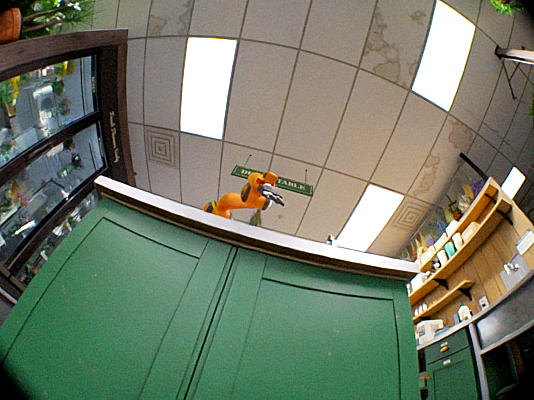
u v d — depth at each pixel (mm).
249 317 400
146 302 368
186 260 483
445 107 1660
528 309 383
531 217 1667
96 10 1493
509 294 549
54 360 169
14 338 138
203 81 2078
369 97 1874
